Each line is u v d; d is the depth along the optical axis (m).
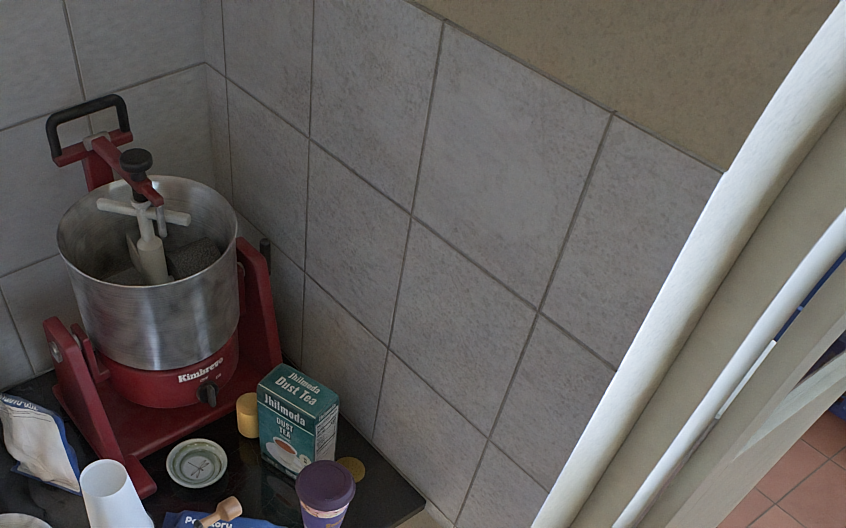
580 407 0.738
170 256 0.958
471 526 1.022
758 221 0.621
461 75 0.658
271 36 0.861
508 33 0.602
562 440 0.783
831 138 0.562
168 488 1.096
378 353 1.005
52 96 0.923
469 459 0.946
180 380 0.986
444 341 0.870
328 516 0.968
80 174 1.023
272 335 1.095
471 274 0.776
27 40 0.860
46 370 1.234
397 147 0.776
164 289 0.852
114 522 0.922
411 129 0.745
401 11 0.679
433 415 0.966
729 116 0.494
